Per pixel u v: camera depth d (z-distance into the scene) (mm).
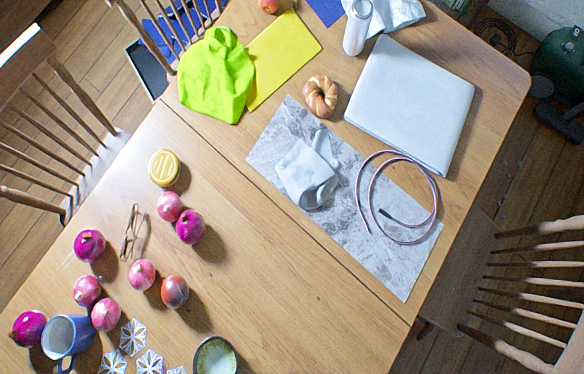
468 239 1248
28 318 866
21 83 1009
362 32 972
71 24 2021
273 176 999
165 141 1032
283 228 966
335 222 965
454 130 997
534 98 1847
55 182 1810
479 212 1268
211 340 882
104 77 1939
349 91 1053
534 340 1585
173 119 1047
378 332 900
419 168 995
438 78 1037
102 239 930
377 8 1086
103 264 957
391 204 972
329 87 1026
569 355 796
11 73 970
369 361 885
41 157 1843
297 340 901
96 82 1933
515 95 1037
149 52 1962
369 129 1005
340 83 1060
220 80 1055
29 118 1074
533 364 861
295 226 967
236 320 916
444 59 1069
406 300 916
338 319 910
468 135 1013
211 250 958
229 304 925
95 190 1004
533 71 1794
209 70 1066
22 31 1903
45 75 1951
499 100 1035
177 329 914
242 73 1067
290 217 979
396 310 911
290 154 1011
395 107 1023
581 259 1659
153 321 920
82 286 884
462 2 1838
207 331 911
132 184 1005
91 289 890
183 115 1049
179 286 878
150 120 1048
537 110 1787
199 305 926
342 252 948
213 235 967
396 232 955
